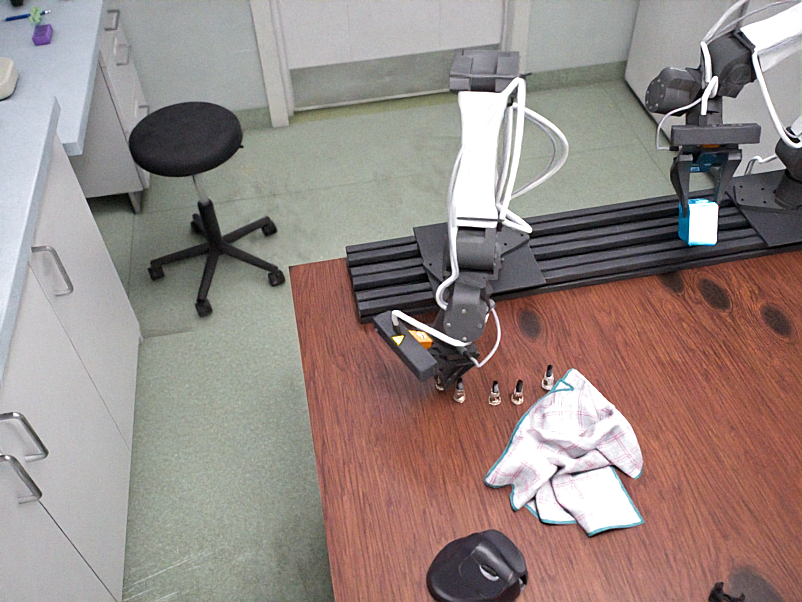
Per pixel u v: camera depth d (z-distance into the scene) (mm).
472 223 1049
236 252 2541
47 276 1599
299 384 2283
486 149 1027
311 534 1954
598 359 1265
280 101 3124
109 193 2770
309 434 2161
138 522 1992
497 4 3090
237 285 2577
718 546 1039
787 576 1007
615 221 1453
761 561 1022
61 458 1516
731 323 1309
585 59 3263
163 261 2557
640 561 1028
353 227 2761
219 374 2319
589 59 3266
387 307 1314
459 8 3072
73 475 1567
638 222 1470
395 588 1013
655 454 1139
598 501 1084
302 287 1401
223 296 2544
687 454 1137
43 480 1409
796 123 1337
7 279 1337
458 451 1153
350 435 1179
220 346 2395
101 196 2930
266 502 2020
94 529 1641
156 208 2870
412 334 1103
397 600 1002
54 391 1535
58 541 1434
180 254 2556
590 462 1100
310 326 1335
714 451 1139
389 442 1168
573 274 1348
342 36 3065
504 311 1345
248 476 2075
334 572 1031
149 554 1931
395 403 1217
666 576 1013
